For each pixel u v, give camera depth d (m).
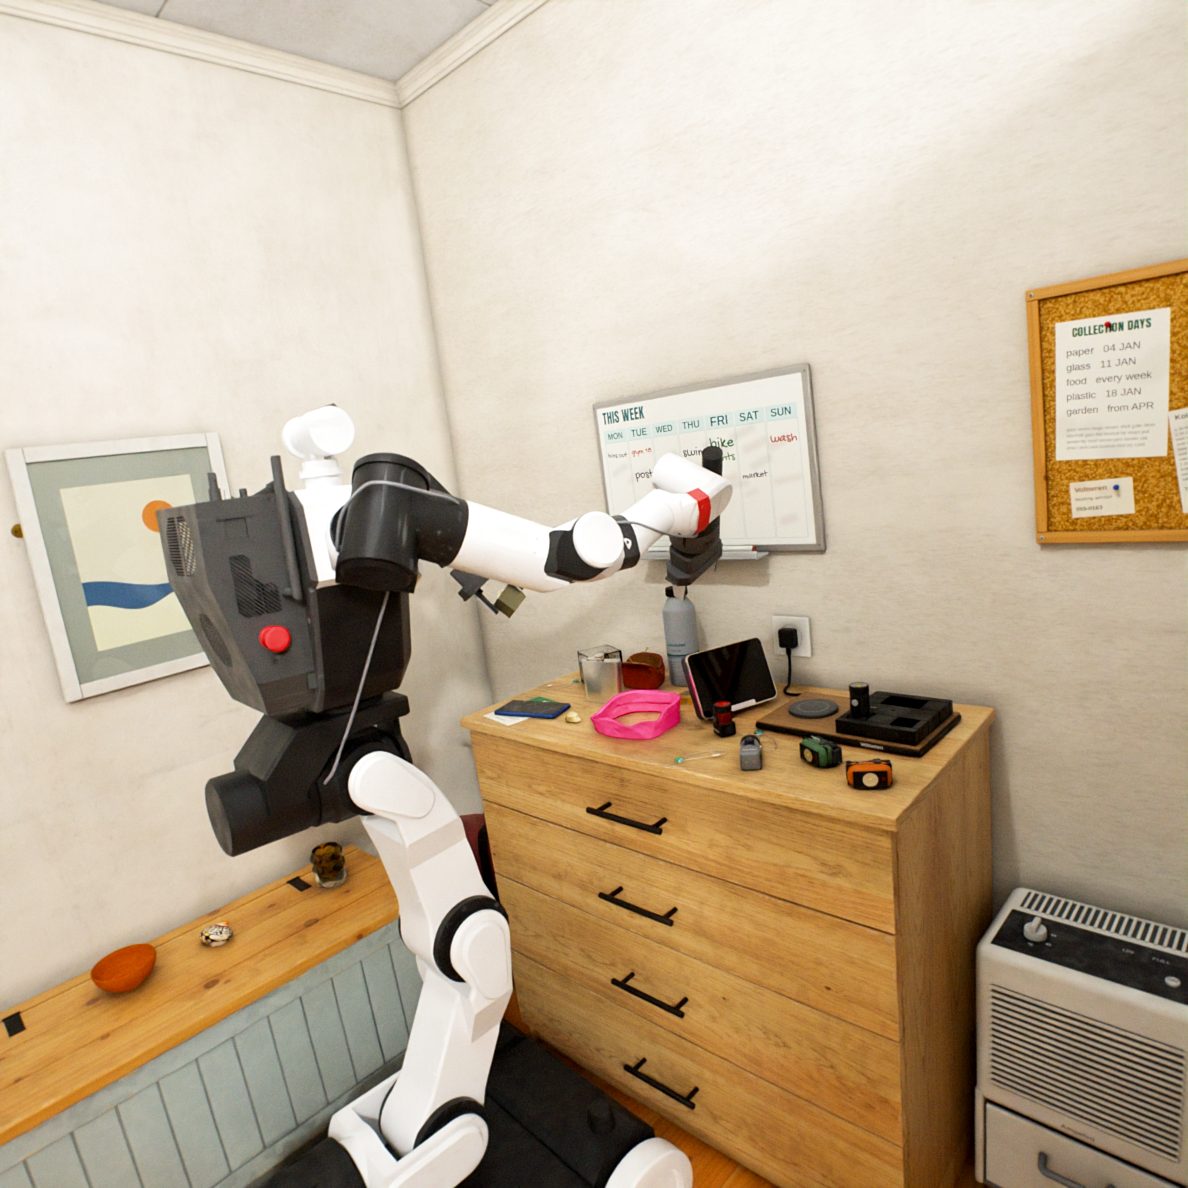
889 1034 1.078
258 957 1.524
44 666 1.496
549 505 1.990
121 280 1.576
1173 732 1.142
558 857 1.530
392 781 1.102
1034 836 1.322
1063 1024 1.106
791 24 1.302
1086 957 1.119
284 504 0.930
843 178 1.304
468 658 2.280
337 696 1.038
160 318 1.636
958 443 1.274
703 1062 1.367
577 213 1.720
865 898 1.059
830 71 1.276
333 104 1.911
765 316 1.464
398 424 2.086
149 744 1.644
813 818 1.092
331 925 1.613
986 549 1.280
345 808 1.084
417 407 2.128
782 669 1.613
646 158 1.565
